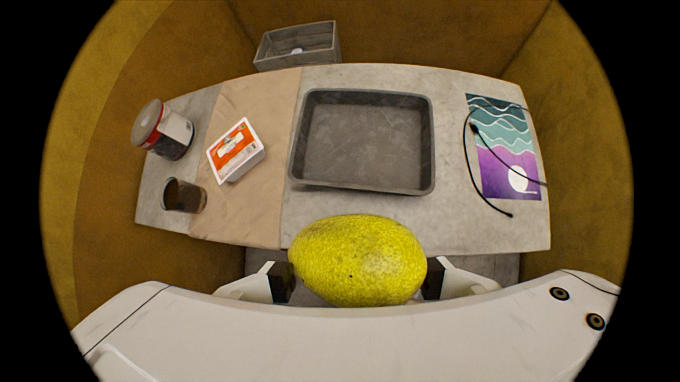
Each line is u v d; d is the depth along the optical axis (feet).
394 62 4.322
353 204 1.356
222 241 1.455
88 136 0.966
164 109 1.249
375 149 1.390
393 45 3.772
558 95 2.032
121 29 0.882
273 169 1.476
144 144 1.202
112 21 0.695
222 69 2.990
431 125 1.213
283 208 1.416
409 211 1.298
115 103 1.215
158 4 1.185
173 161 1.647
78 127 0.817
